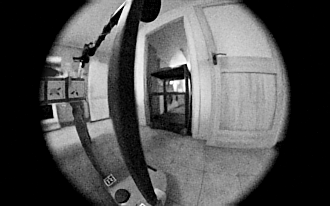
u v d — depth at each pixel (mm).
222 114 601
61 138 446
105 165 401
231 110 549
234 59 465
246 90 451
